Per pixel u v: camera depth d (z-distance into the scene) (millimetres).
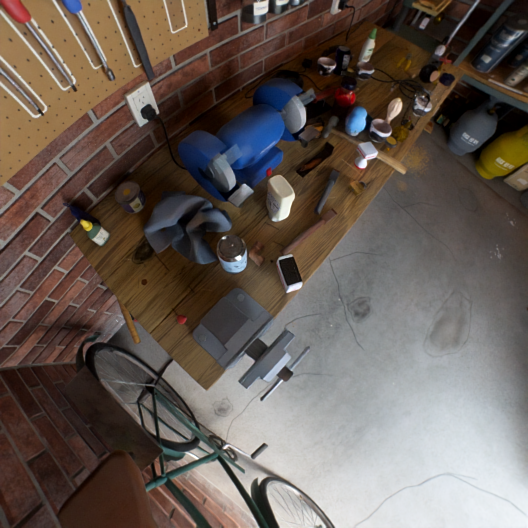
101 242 684
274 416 1332
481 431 1256
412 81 953
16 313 703
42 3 328
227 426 1312
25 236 575
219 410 1341
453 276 1579
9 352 766
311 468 1223
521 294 1530
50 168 529
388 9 1252
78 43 384
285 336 513
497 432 1255
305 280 676
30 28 313
